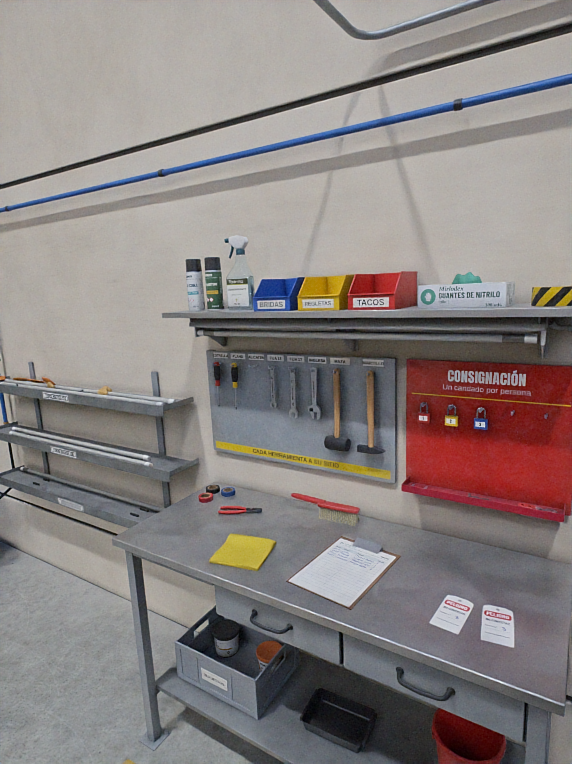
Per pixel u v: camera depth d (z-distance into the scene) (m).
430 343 1.589
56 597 2.882
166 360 2.271
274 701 1.810
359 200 1.626
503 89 1.297
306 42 1.621
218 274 1.848
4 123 2.594
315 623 1.349
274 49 1.687
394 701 1.786
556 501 1.457
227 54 1.790
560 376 1.388
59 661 2.376
